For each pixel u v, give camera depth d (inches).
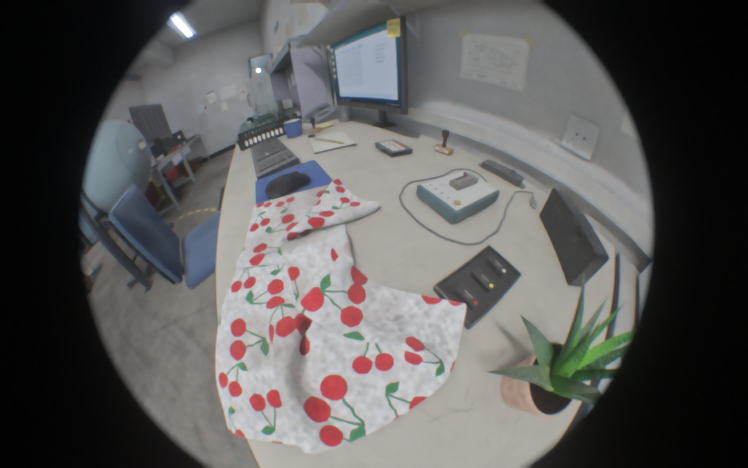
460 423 4.20
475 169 17.77
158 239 19.87
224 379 5.44
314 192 15.60
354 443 4.09
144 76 55.87
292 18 42.66
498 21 8.79
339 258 8.55
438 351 6.43
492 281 8.05
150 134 72.01
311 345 6.77
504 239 10.62
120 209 11.91
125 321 27.62
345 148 23.72
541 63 8.48
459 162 19.04
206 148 139.11
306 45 29.33
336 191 14.62
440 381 5.55
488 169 17.27
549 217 10.35
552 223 9.91
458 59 15.67
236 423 4.07
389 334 6.81
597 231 9.70
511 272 8.53
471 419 4.21
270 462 3.07
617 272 6.64
